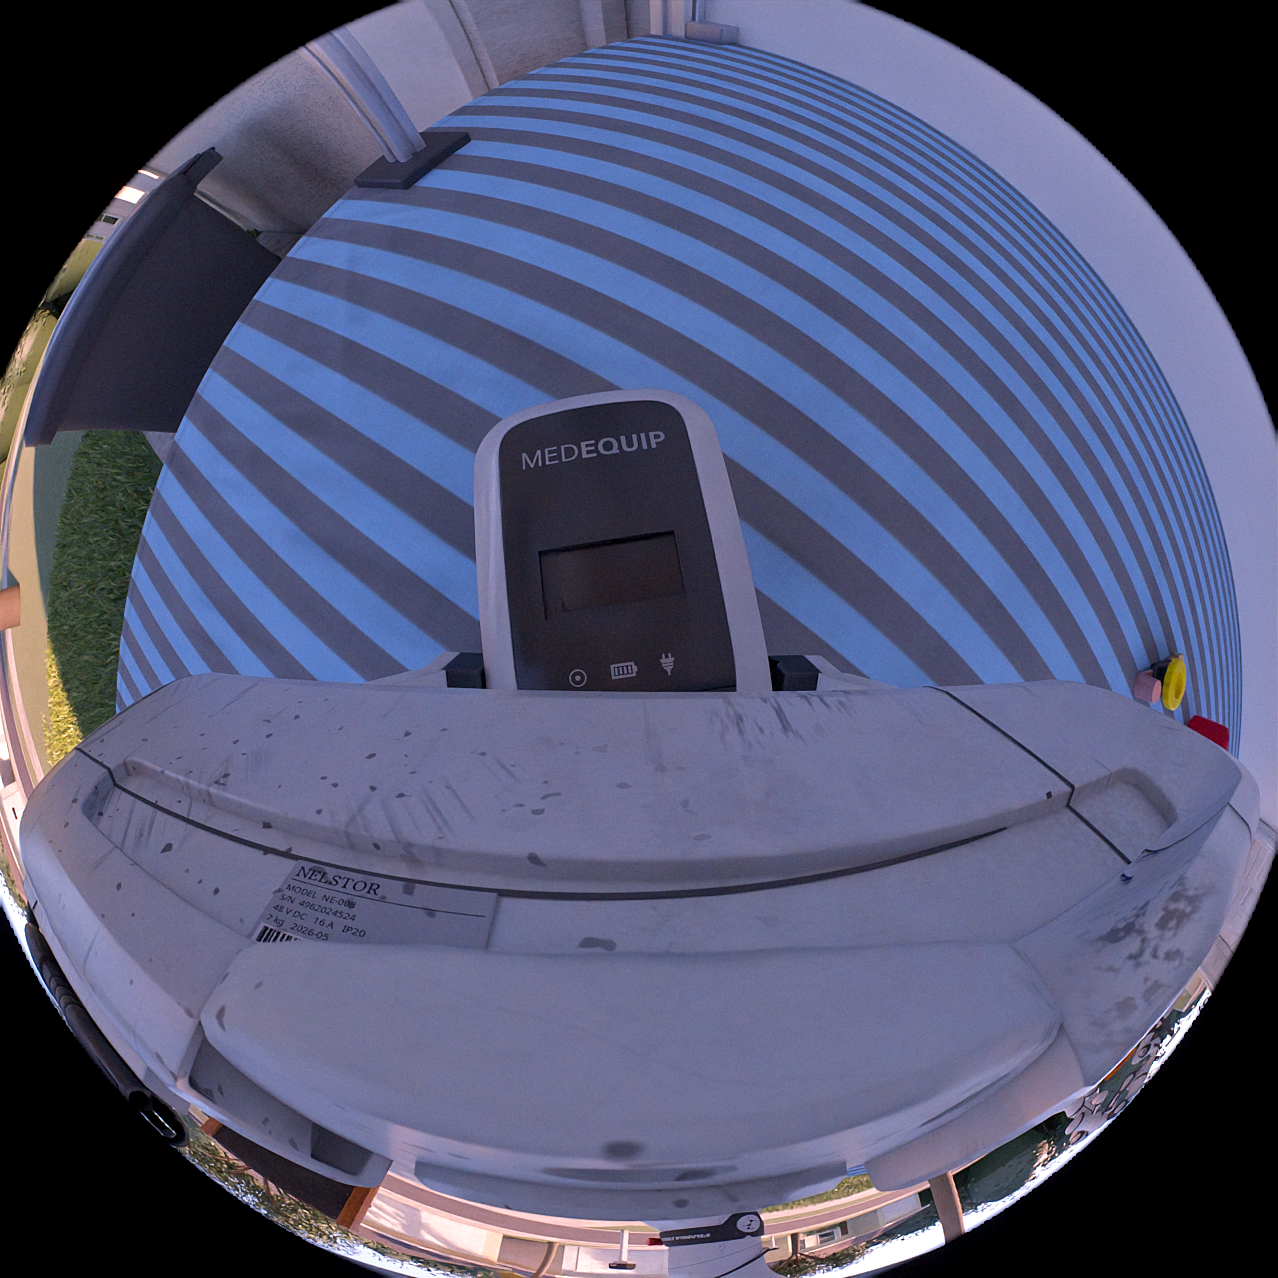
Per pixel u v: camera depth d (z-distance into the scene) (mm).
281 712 55
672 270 162
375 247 161
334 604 187
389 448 177
